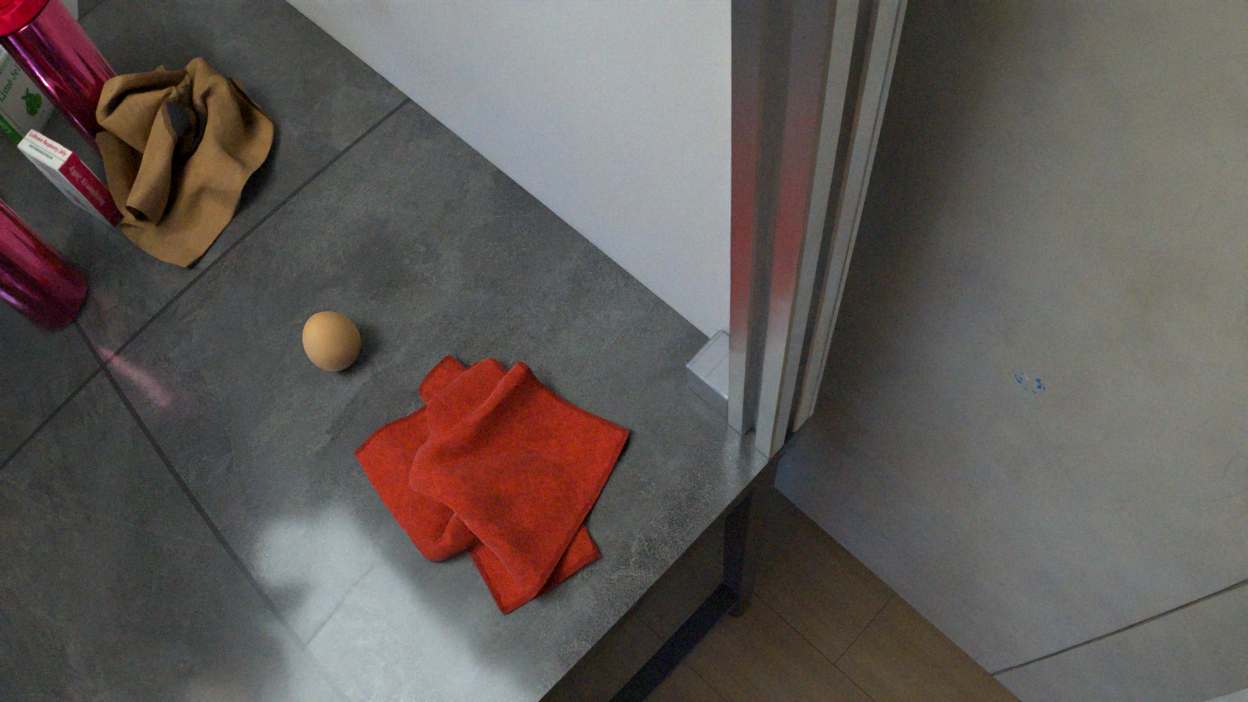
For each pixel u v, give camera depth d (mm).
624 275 665
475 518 550
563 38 465
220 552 599
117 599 590
